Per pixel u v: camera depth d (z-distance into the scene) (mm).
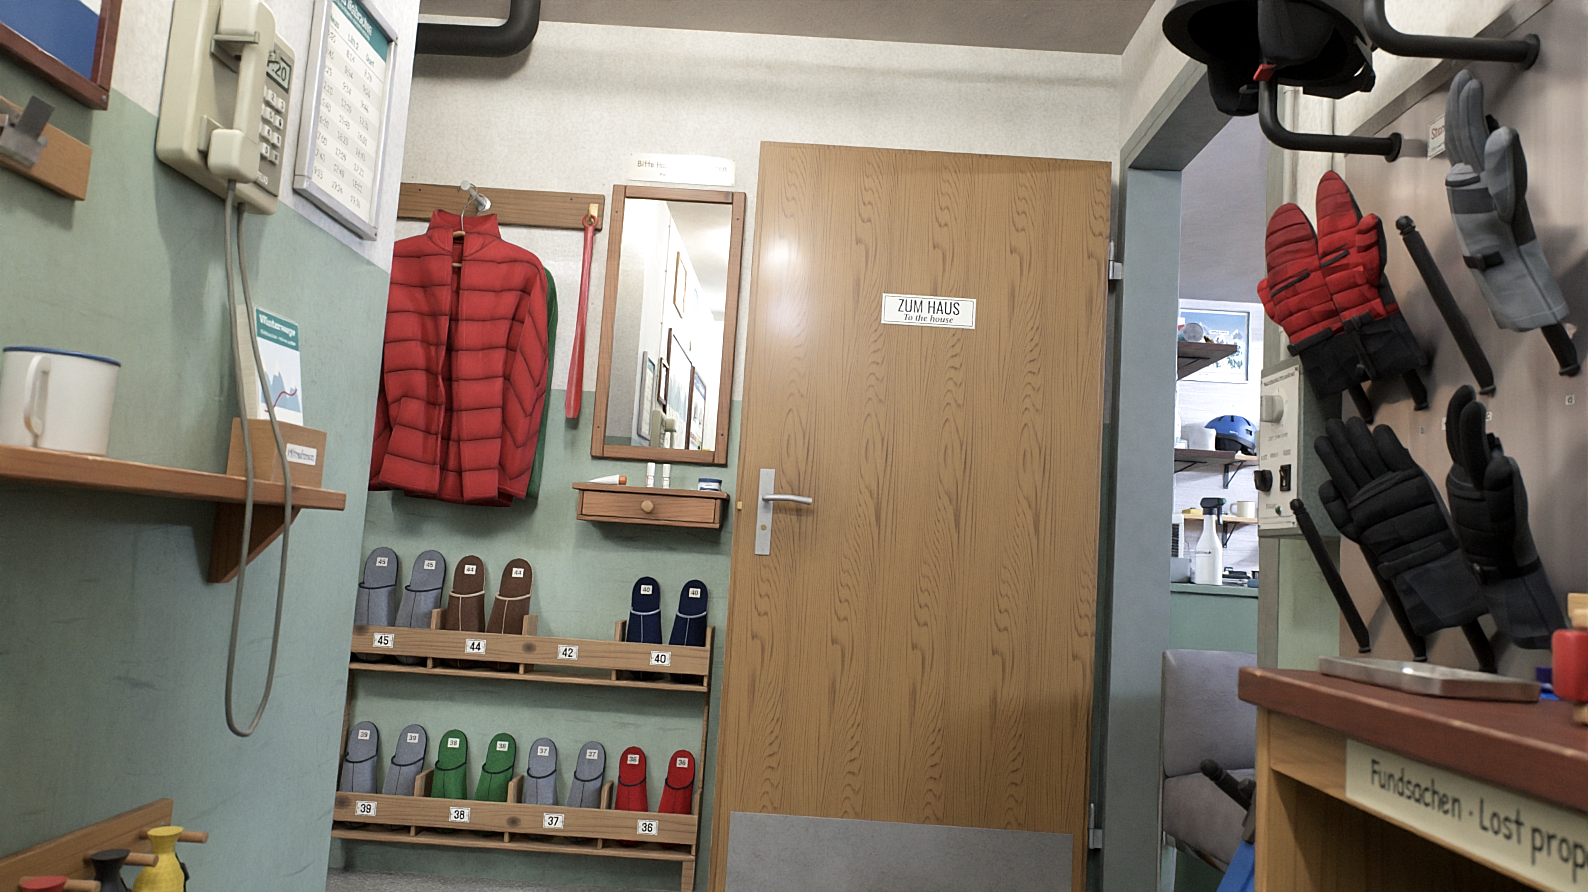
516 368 2818
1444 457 1271
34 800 1030
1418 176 1366
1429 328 1319
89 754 1106
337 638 1674
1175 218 2930
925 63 3095
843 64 3096
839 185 2925
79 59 1013
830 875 2736
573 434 2988
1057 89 3085
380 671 2924
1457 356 1257
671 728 2904
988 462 2845
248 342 1303
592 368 3007
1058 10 2871
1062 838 2742
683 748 2898
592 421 2992
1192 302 5714
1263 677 837
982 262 2901
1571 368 1056
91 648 1099
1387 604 1376
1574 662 594
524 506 2968
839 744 2771
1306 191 1827
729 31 3104
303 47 1453
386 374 2805
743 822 2751
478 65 3101
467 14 3103
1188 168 3909
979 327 2883
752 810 2755
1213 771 1395
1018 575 2813
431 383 2844
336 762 1699
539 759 2879
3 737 985
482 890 2763
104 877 1031
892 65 3095
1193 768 2561
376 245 1726
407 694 2917
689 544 2955
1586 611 598
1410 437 1346
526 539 2959
